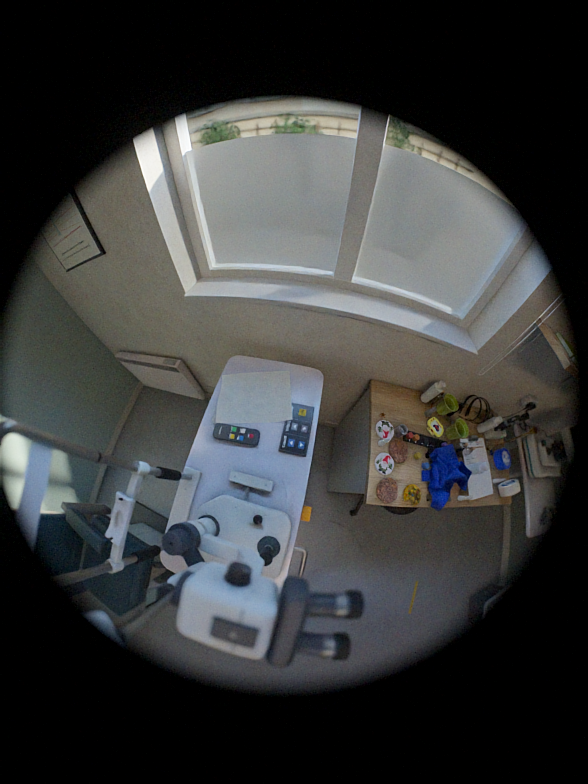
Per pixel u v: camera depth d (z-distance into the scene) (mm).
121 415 1412
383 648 575
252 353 876
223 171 315
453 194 222
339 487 962
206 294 590
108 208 278
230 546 307
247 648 90
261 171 316
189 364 1105
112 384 1266
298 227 464
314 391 688
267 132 1345
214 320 722
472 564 803
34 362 551
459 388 696
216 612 110
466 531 967
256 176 330
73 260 414
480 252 312
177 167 275
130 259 468
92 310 746
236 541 403
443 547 942
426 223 330
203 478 536
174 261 490
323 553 1025
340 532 1093
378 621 717
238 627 101
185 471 524
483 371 553
